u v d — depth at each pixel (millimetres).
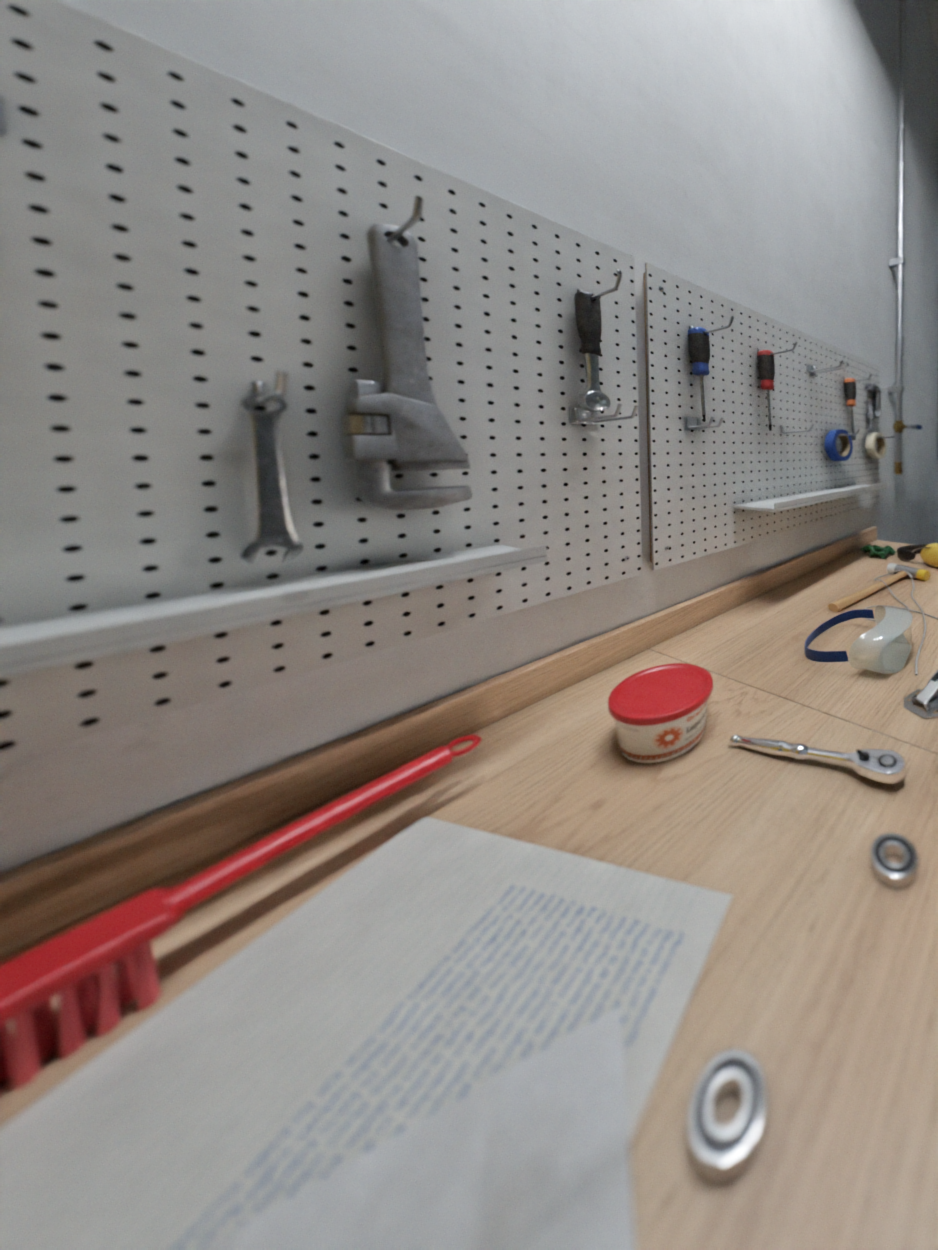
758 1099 193
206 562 308
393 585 324
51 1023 213
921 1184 175
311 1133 188
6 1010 197
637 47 623
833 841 328
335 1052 213
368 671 397
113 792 291
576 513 541
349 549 370
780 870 305
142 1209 169
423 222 406
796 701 510
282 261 334
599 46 573
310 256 346
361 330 373
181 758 314
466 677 463
